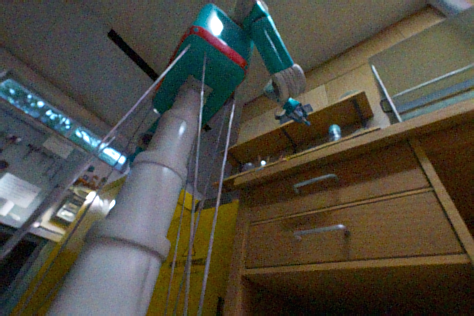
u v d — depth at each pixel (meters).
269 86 0.963
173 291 0.970
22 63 2.617
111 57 2.438
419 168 0.565
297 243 0.642
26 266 1.675
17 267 1.733
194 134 0.714
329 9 1.859
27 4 2.151
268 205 0.787
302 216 0.691
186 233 1.146
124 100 2.858
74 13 2.151
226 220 1.028
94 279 0.381
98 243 0.421
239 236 0.779
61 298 0.370
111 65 2.510
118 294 0.381
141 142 0.933
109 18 2.140
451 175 0.711
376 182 0.608
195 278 0.938
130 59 2.426
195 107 0.764
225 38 0.764
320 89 1.952
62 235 1.898
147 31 2.183
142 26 2.154
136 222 0.462
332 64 2.059
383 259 0.501
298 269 0.599
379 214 0.558
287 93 0.723
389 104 0.863
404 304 0.703
